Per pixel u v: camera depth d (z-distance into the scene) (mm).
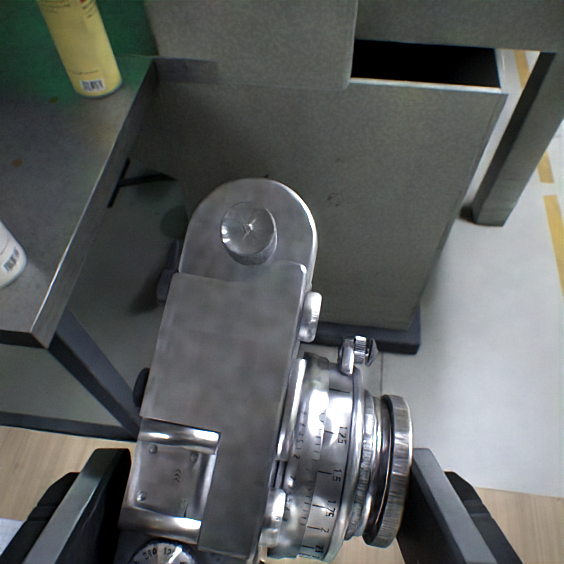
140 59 715
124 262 1602
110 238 1655
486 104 748
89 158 609
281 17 647
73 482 103
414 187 913
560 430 1299
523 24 749
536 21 743
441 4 740
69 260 541
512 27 755
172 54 713
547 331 1453
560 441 1284
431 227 1000
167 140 893
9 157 611
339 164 889
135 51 726
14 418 1099
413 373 1389
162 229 1673
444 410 1331
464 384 1370
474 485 1230
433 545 89
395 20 769
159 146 1003
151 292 1541
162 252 1622
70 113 654
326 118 808
